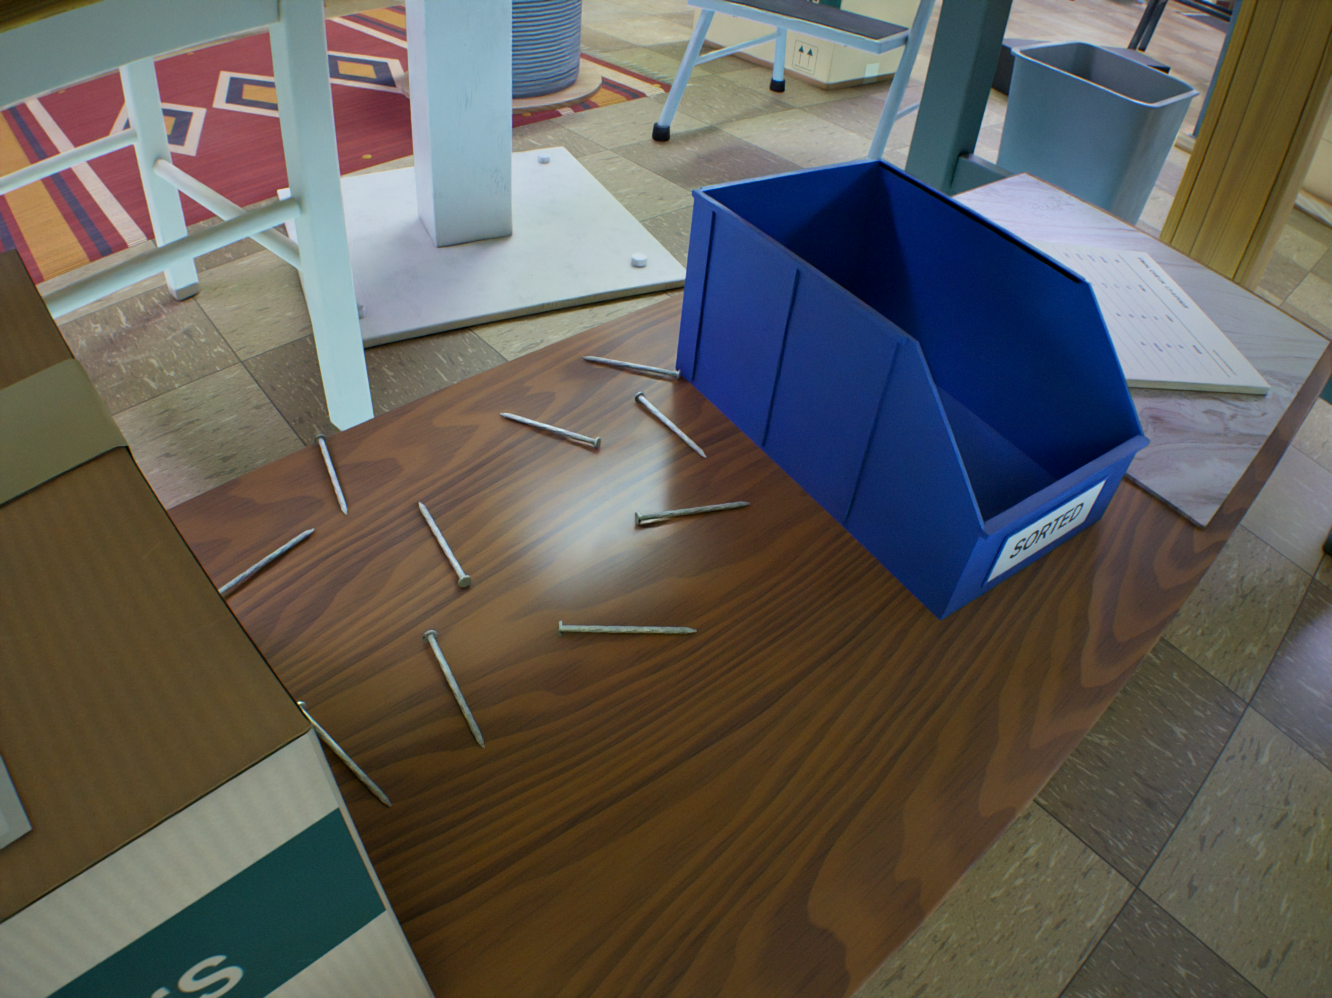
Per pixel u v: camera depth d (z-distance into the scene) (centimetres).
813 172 52.5
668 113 137.9
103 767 13.2
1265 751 62.0
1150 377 60.4
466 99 94.2
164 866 13.3
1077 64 112.8
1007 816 35.6
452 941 30.3
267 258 104.2
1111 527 49.7
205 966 15.7
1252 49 75.9
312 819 15.8
